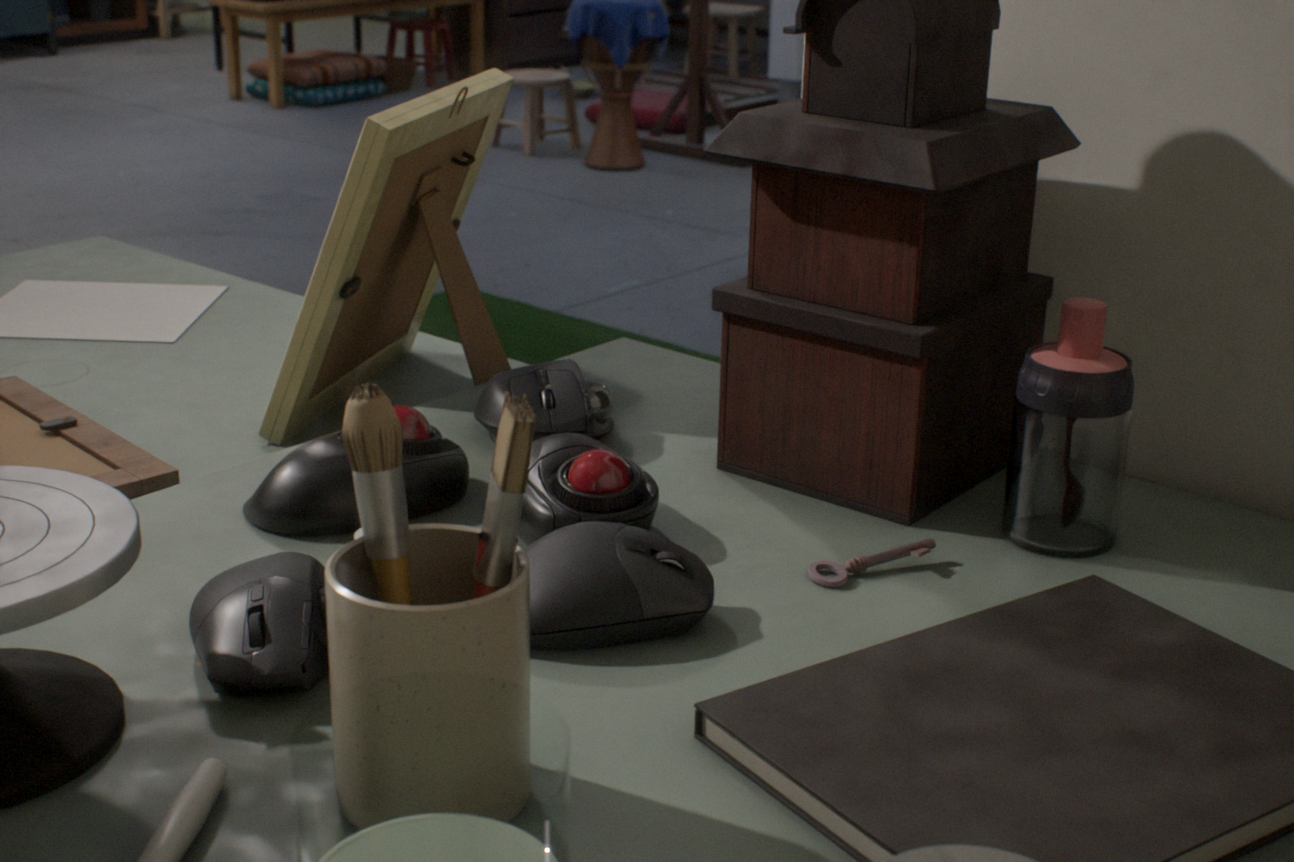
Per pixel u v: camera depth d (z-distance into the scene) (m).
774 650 0.915
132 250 1.841
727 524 1.072
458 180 1.414
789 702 0.826
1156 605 0.935
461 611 0.700
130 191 5.764
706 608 0.921
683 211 5.660
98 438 1.256
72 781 0.781
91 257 1.810
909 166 0.993
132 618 0.934
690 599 0.920
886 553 1.010
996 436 1.147
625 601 0.904
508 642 0.723
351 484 1.040
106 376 1.450
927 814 0.738
